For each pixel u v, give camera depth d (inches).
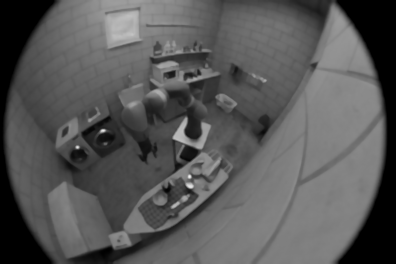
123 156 76.84
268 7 39.95
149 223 28.23
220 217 14.82
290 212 3.97
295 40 43.88
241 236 5.99
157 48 63.12
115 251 32.67
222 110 123.78
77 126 48.37
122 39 48.70
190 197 36.18
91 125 51.12
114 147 75.81
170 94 30.52
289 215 3.84
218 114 118.56
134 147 83.25
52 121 36.87
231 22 72.57
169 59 84.17
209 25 78.40
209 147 91.82
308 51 40.65
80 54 33.14
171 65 75.16
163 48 72.86
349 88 2.56
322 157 4.29
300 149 8.67
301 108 17.80
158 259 10.81
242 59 90.48
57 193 21.85
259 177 16.25
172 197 35.43
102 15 25.87
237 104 123.98
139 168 73.46
